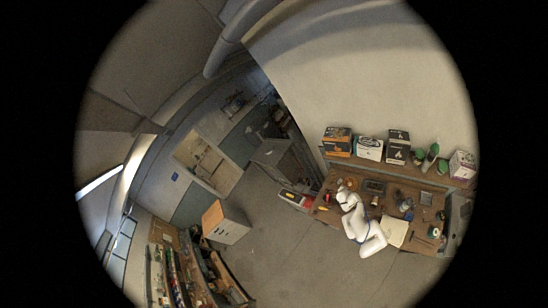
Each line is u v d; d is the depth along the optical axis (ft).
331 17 0.742
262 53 2.017
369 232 1.281
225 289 3.794
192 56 2.307
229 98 9.549
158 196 6.583
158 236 4.599
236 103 10.281
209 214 7.048
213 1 0.600
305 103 2.778
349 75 1.514
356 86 1.601
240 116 11.271
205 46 2.302
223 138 10.529
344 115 2.346
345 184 3.596
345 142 2.282
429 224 0.921
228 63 2.608
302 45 1.481
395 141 1.412
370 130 2.132
